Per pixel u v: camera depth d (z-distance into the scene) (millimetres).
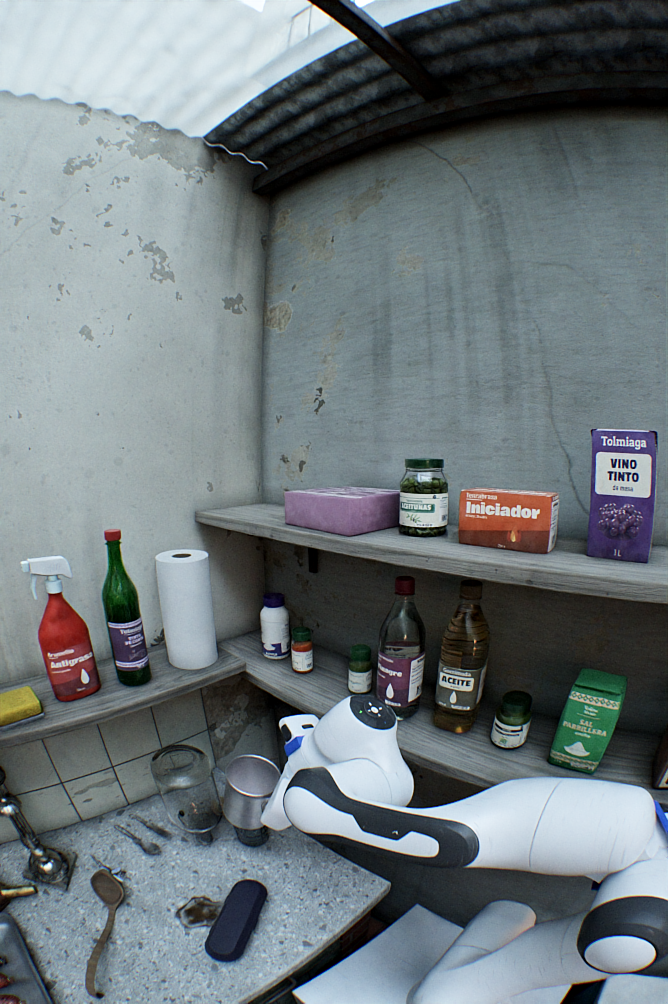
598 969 97
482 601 709
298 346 962
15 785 512
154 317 805
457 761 533
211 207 864
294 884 567
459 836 266
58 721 499
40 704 498
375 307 809
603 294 512
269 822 481
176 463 889
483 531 558
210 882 542
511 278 615
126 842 602
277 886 557
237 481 1025
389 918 908
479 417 690
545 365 601
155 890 481
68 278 629
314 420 945
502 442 667
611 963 89
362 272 821
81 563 720
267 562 1095
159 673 728
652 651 495
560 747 471
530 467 637
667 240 409
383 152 740
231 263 942
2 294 523
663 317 449
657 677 484
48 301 607
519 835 249
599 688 440
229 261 936
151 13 637
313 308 922
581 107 420
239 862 618
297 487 997
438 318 720
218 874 570
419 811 314
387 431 819
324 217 876
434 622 778
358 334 844
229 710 1021
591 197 480
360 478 872
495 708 670
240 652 934
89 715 541
